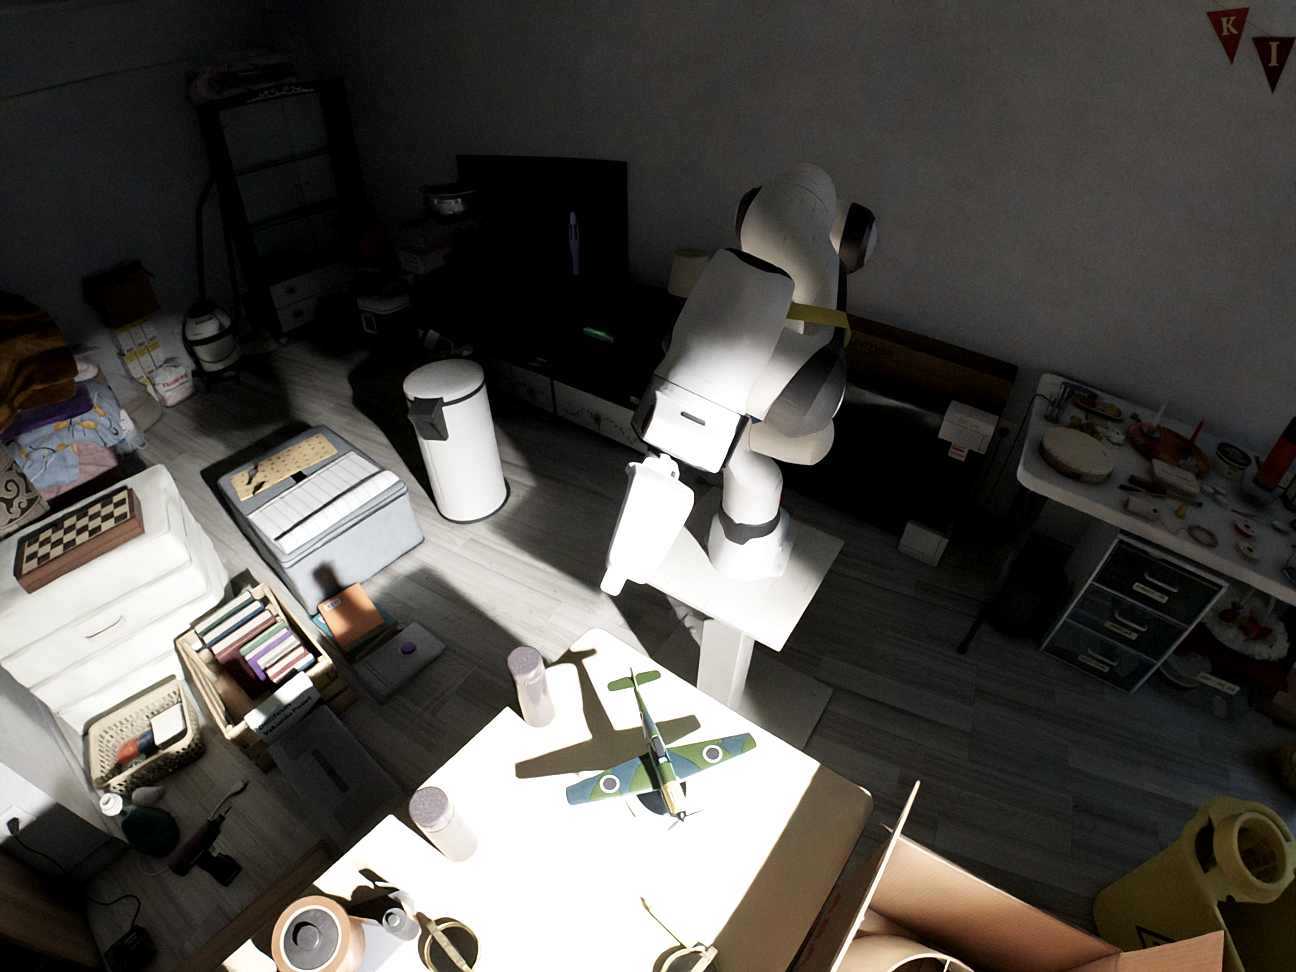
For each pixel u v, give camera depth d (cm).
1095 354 160.8
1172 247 129.8
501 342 300.7
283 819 132.6
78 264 267.0
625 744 80.8
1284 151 96.8
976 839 125.2
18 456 178.6
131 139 268.5
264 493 198.5
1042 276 160.9
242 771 142.5
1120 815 123.0
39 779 100.9
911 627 181.9
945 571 201.0
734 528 107.0
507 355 287.5
